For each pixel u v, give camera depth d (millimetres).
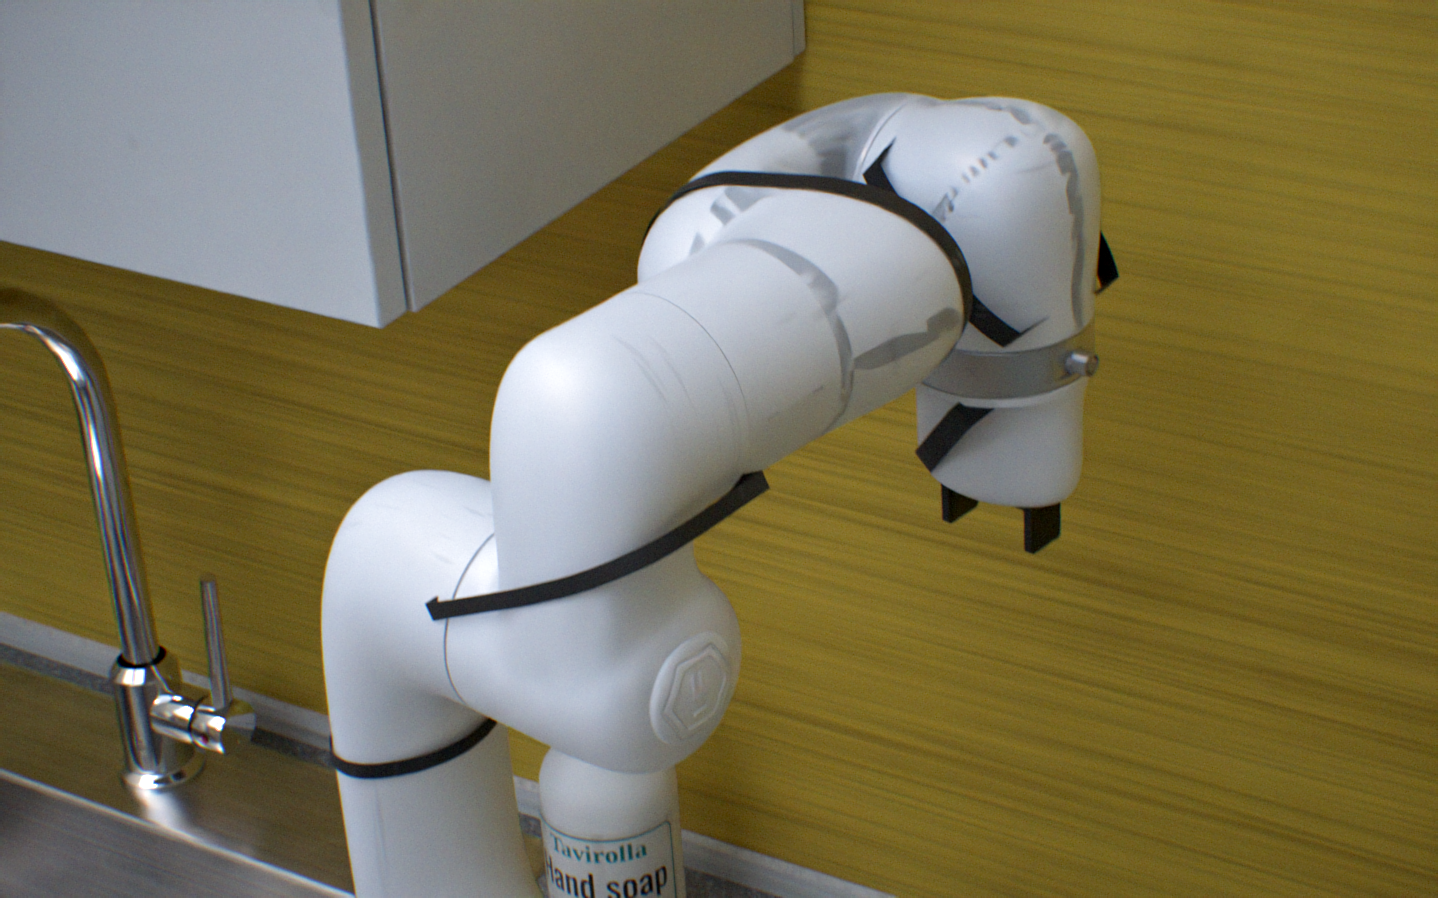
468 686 1012
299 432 1653
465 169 1125
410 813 1100
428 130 1099
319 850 1662
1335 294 1256
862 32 1327
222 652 1662
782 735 1555
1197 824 1429
